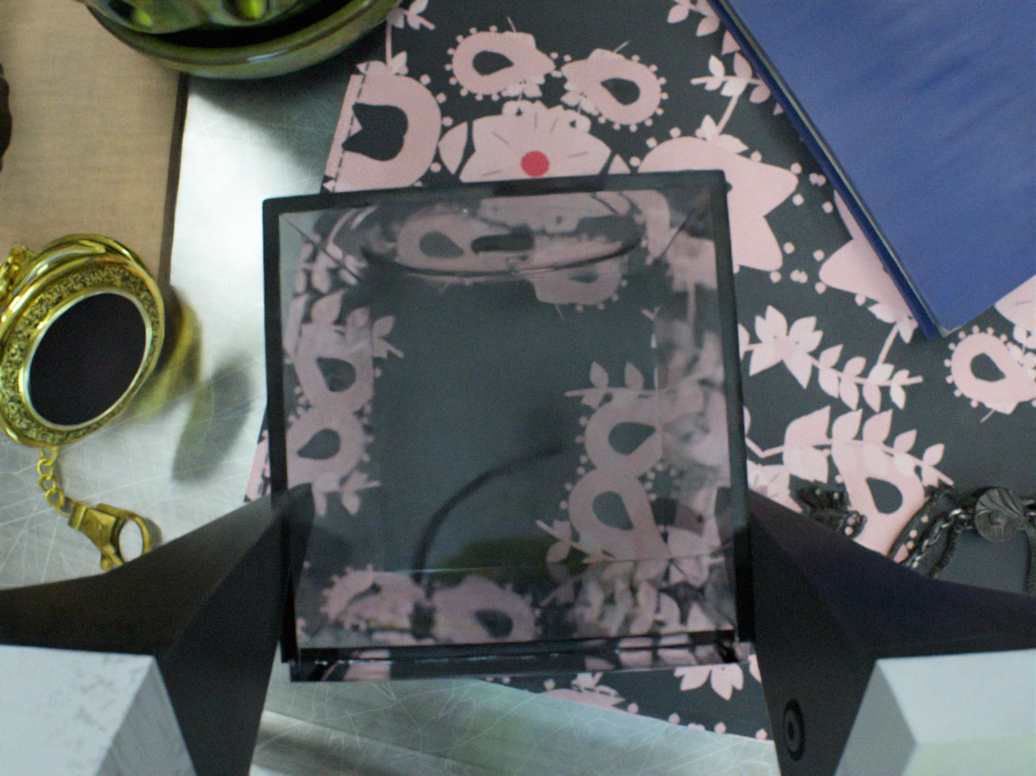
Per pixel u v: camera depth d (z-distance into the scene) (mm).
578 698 195
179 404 206
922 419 196
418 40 205
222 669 97
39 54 209
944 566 191
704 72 202
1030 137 188
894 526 195
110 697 73
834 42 190
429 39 205
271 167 209
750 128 201
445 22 205
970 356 196
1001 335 196
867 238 197
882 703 77
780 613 110
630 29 204
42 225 206
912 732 70
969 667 77
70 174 206
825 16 191
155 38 182
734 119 201
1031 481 194
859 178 188
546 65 204
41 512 206
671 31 203
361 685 201
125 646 83
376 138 204
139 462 206
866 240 199
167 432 206
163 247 206
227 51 180
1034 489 194
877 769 77
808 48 191
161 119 206
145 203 205
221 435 206
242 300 207
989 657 78
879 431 196
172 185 209
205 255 208
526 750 199
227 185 209
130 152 206
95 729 70
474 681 200
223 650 98
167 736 81
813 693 96
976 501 189
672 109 202
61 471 207
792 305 199
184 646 86
